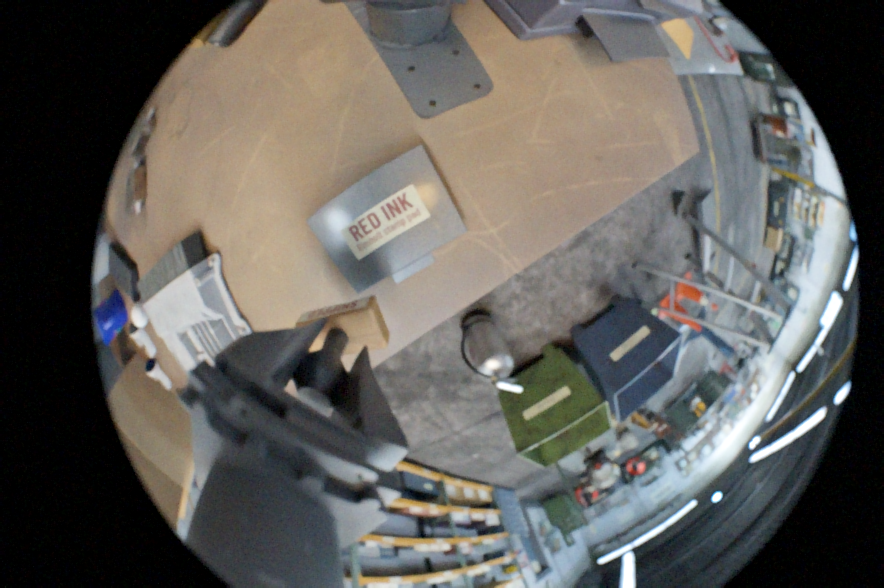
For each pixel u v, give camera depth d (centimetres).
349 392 10.4
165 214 9.0
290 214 16.3
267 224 15.9
